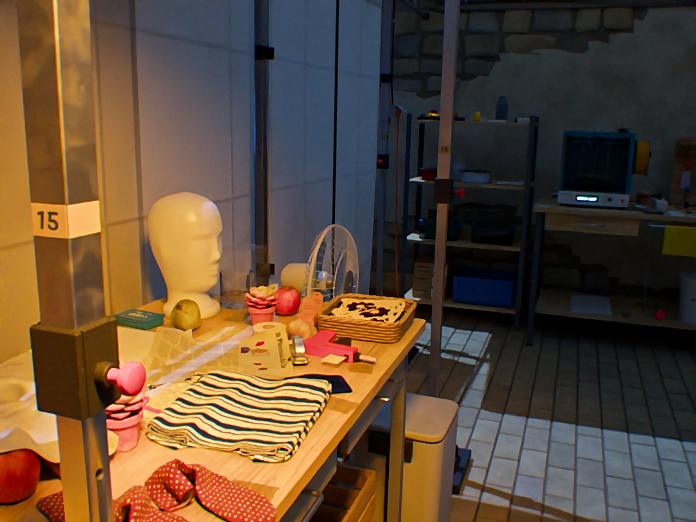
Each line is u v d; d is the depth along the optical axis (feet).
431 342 7.206
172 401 3.479
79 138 1.715
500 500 6.963
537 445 8.178
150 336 4.473
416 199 13.993
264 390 3.552
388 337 4.475
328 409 3.461
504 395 9.686
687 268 12.942
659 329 12.964
